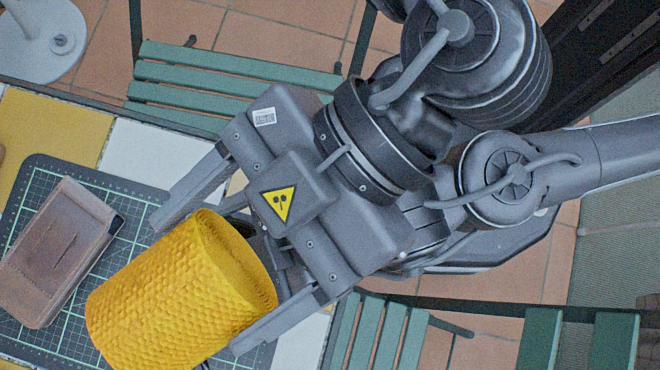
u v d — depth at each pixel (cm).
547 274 144.3
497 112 27.1
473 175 39.0
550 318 73.1
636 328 61.9
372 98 27.2
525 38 24.8
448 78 26.0
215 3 154.6
